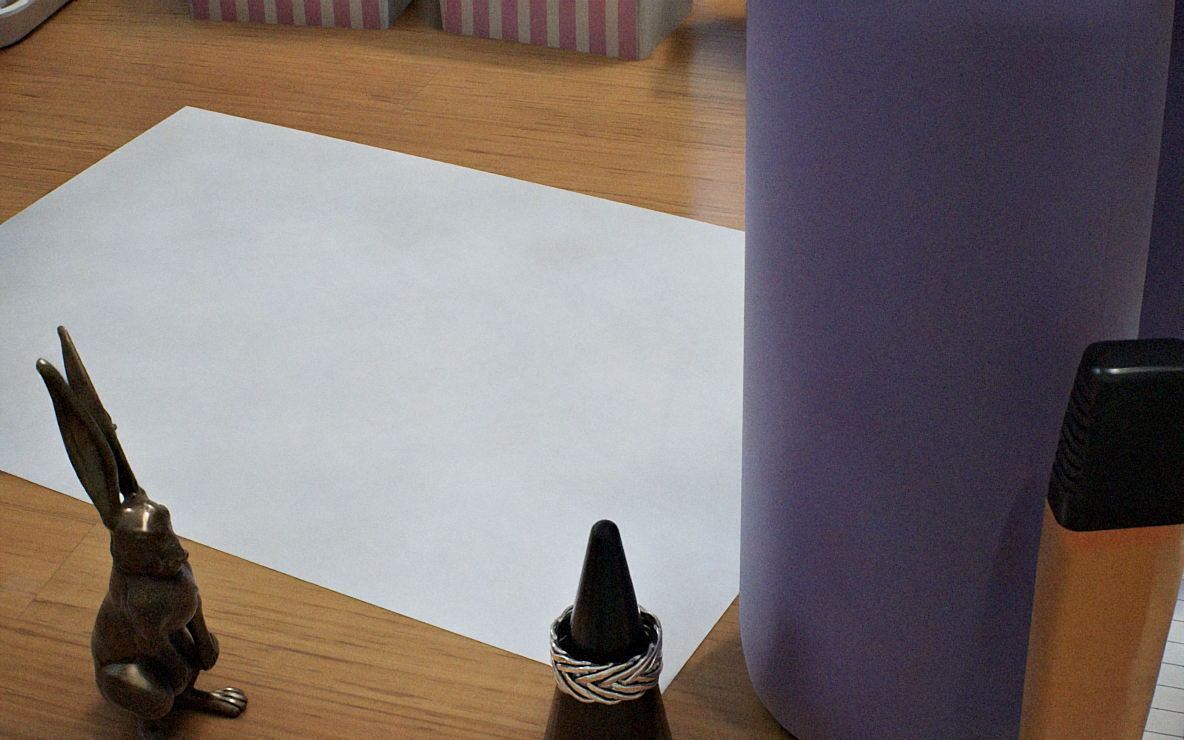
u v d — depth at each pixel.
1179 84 0.422
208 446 0.537
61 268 0.622
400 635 0.470
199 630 0.431
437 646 0.467
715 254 0.622
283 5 0.783
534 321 0.589
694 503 0.513
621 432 0.540
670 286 0.606
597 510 0.511
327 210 0.651
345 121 0.709
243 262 0.623
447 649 0.466
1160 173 0.434
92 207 0.657
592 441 0.537
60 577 0.489
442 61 0.752
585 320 0.590
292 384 0.563
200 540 0.502
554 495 0.516
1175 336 0.455
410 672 0.459
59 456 0.534
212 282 0.612
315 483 0.522
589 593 0.407
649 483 0.520
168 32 0.785
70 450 0.400
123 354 0.578
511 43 0.766
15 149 0.698
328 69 0.748
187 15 0.800
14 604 0.480
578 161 0.678
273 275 0.615
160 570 0.414
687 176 0.668
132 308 0.600
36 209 0.657
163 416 0.550
